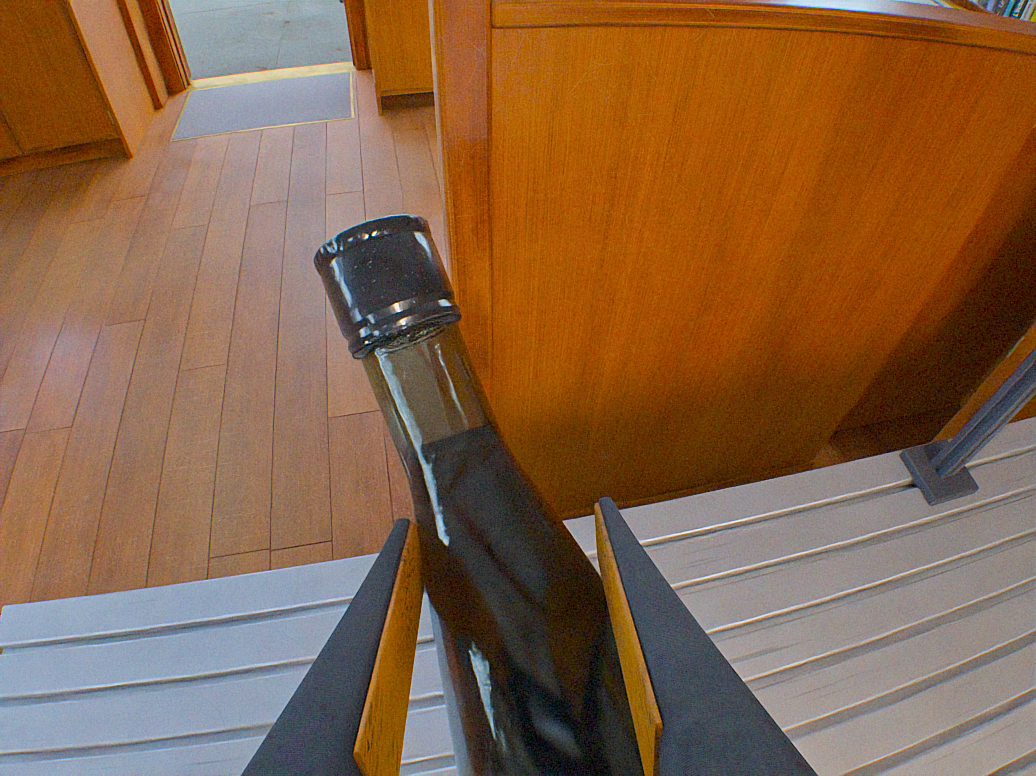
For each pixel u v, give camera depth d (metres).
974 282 1.146
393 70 2.334
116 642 0.424
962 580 0.482
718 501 0.528
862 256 0.851
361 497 1.346
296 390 1.531
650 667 0.101
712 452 1.218
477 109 0.552
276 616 0.458
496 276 0.727
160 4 2.349
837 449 1.482
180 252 1.872
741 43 0.559
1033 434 0.589
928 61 0.610
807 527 0.513
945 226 0.840
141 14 2.317
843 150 0.690
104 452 1.382
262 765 0.086
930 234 0.846
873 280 0.902
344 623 0.117
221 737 0.398
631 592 0.120
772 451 1.285
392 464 1.405
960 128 0.696
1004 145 0.734
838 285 0.891
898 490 0.554
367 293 0.143
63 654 0.413
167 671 0.413
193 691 0.406
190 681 0.421
